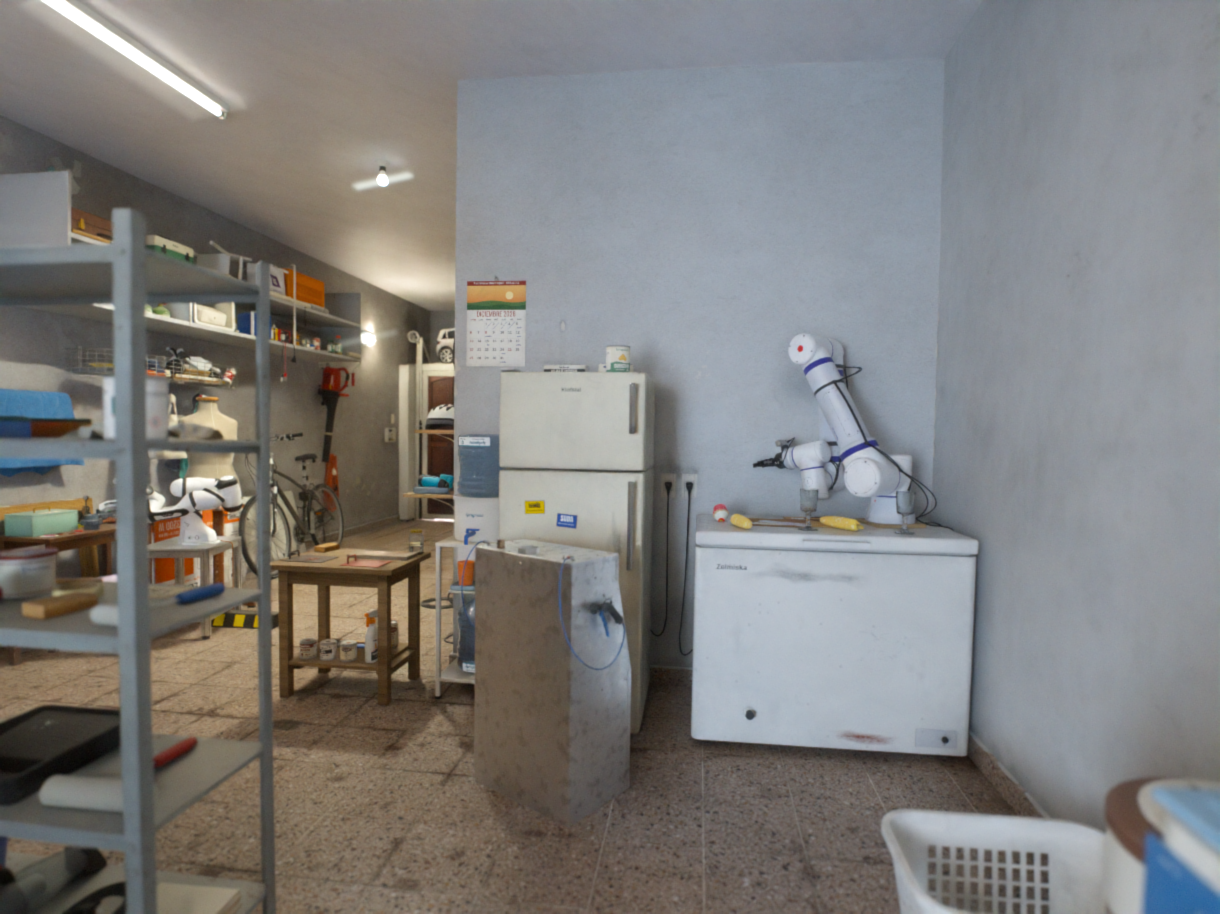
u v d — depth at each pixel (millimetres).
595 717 2154
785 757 2548
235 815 2094
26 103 3534
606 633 2152
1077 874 1629
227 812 2109
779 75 3097
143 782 1234
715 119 3140
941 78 3011
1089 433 1843
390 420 8565
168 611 1398
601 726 2181
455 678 3039
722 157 3143
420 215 5392
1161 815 1013
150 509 3665
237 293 1577
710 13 2723
